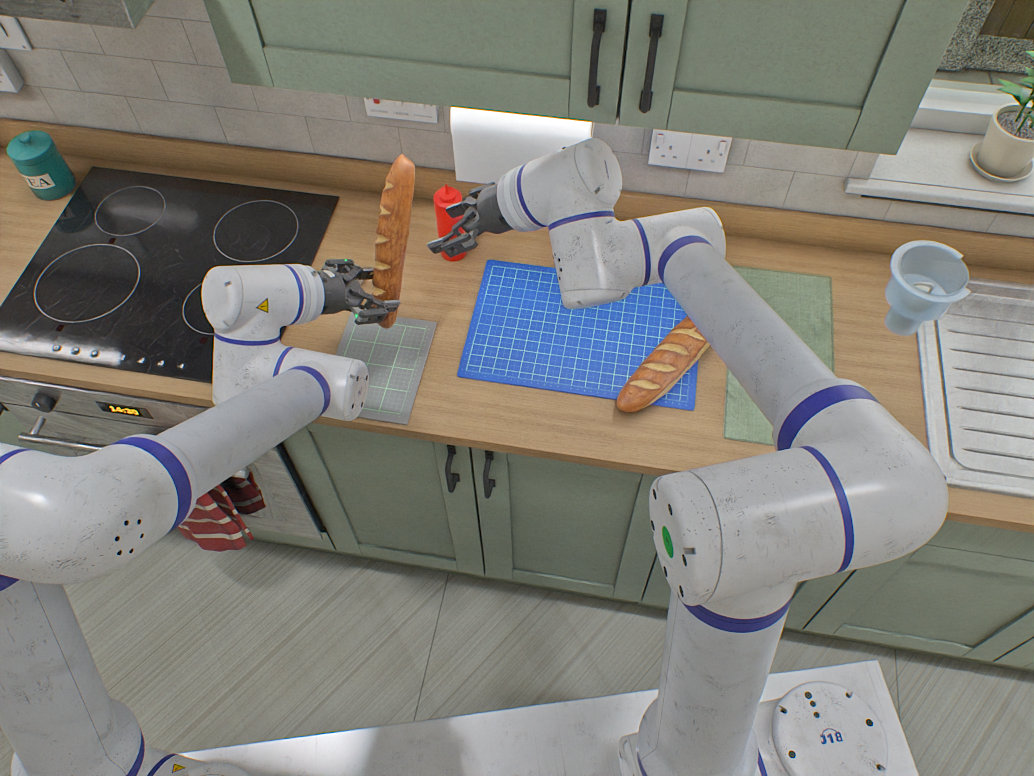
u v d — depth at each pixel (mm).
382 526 2020
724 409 1549
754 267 1738
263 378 1312
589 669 2177
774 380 908
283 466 1757
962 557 1603
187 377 1596
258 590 2304
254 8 1184
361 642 2222
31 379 1639
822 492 728
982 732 2081
